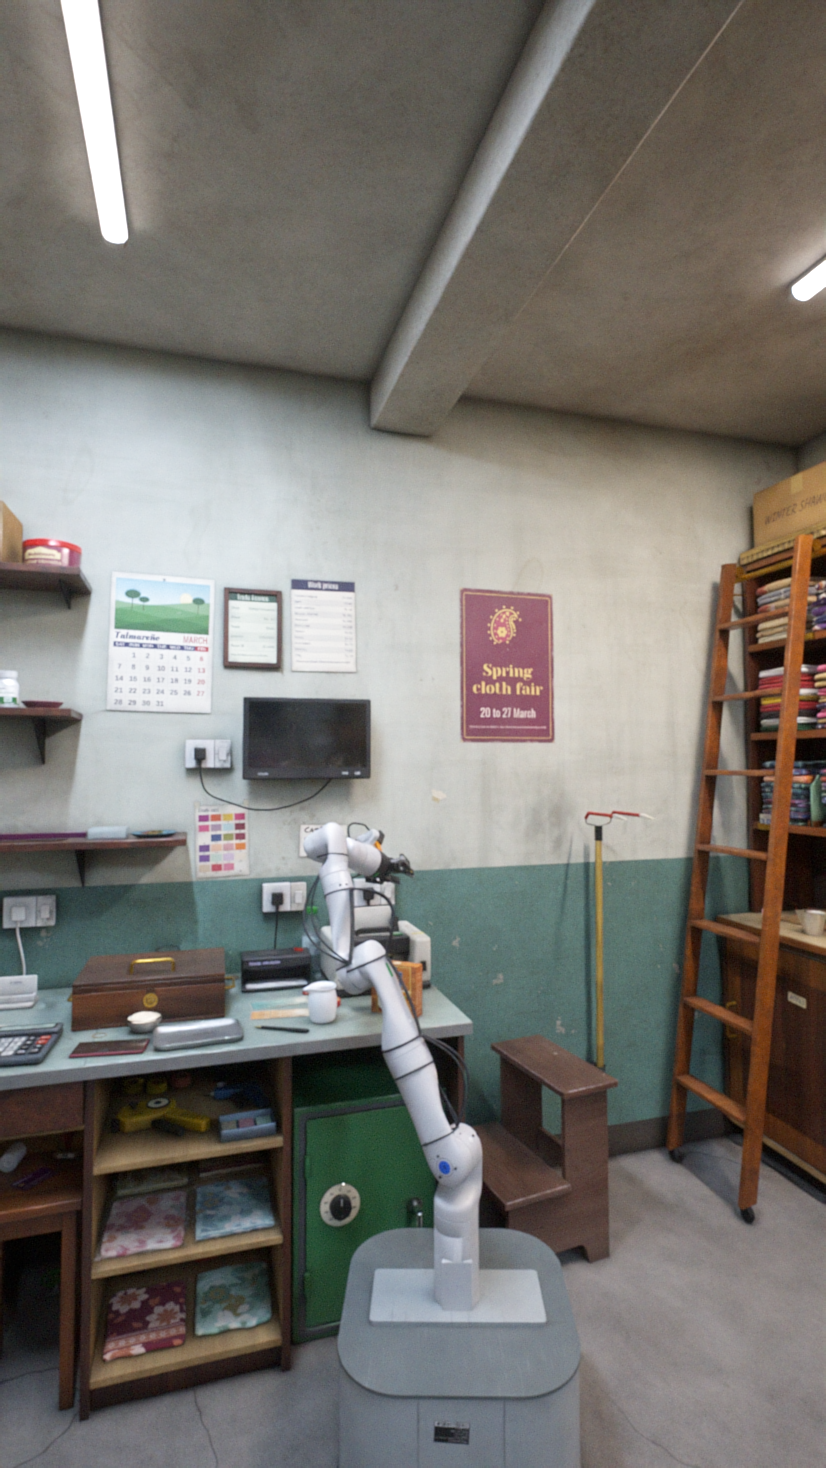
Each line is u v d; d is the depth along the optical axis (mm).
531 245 1608
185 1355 1653
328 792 2390
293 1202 1796
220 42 1316
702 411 2706
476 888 2525
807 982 2397
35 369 2192
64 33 1299
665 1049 2712
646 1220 2260
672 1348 1766
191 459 2313
